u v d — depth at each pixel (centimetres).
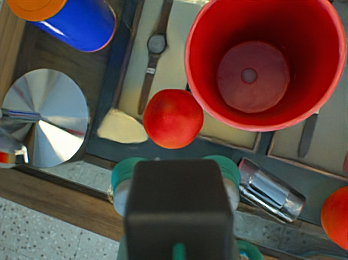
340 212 24.3
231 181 17.0
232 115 23.2
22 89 33.6
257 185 26.4
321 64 21.8
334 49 20.0
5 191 35.1
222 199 9.0
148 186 9.8
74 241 133.2
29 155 33.6
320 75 21.7
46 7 23.2
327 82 20.0
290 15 23.1
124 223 8.6
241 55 29.1
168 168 10.8
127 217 8.5
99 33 29.8
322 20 20.5
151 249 8.8
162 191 9.5
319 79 21.6
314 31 22.0
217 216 8.4
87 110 32.5
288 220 26.4
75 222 33.4
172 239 8.6
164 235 8.6
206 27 22.7
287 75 28.3
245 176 26.8
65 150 32.8
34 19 23.4
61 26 25.3
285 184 26.8
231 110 28.0
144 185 9.8
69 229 133.6
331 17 19.5
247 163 27.2
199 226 8.4
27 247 137.8
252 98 28.9
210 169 10.6
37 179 34.3
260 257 12.6
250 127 20.4
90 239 131.7
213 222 8.4
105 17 29.5
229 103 29.3
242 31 27.3
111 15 31.0
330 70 20.2
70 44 30.3
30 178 34.5
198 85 22.0
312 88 22.2
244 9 23.6
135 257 8.9
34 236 137.0
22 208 138.1
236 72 29.2
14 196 34.9
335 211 24.7
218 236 8.6
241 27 26.5
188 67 21.3
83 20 26.4
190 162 11.2
